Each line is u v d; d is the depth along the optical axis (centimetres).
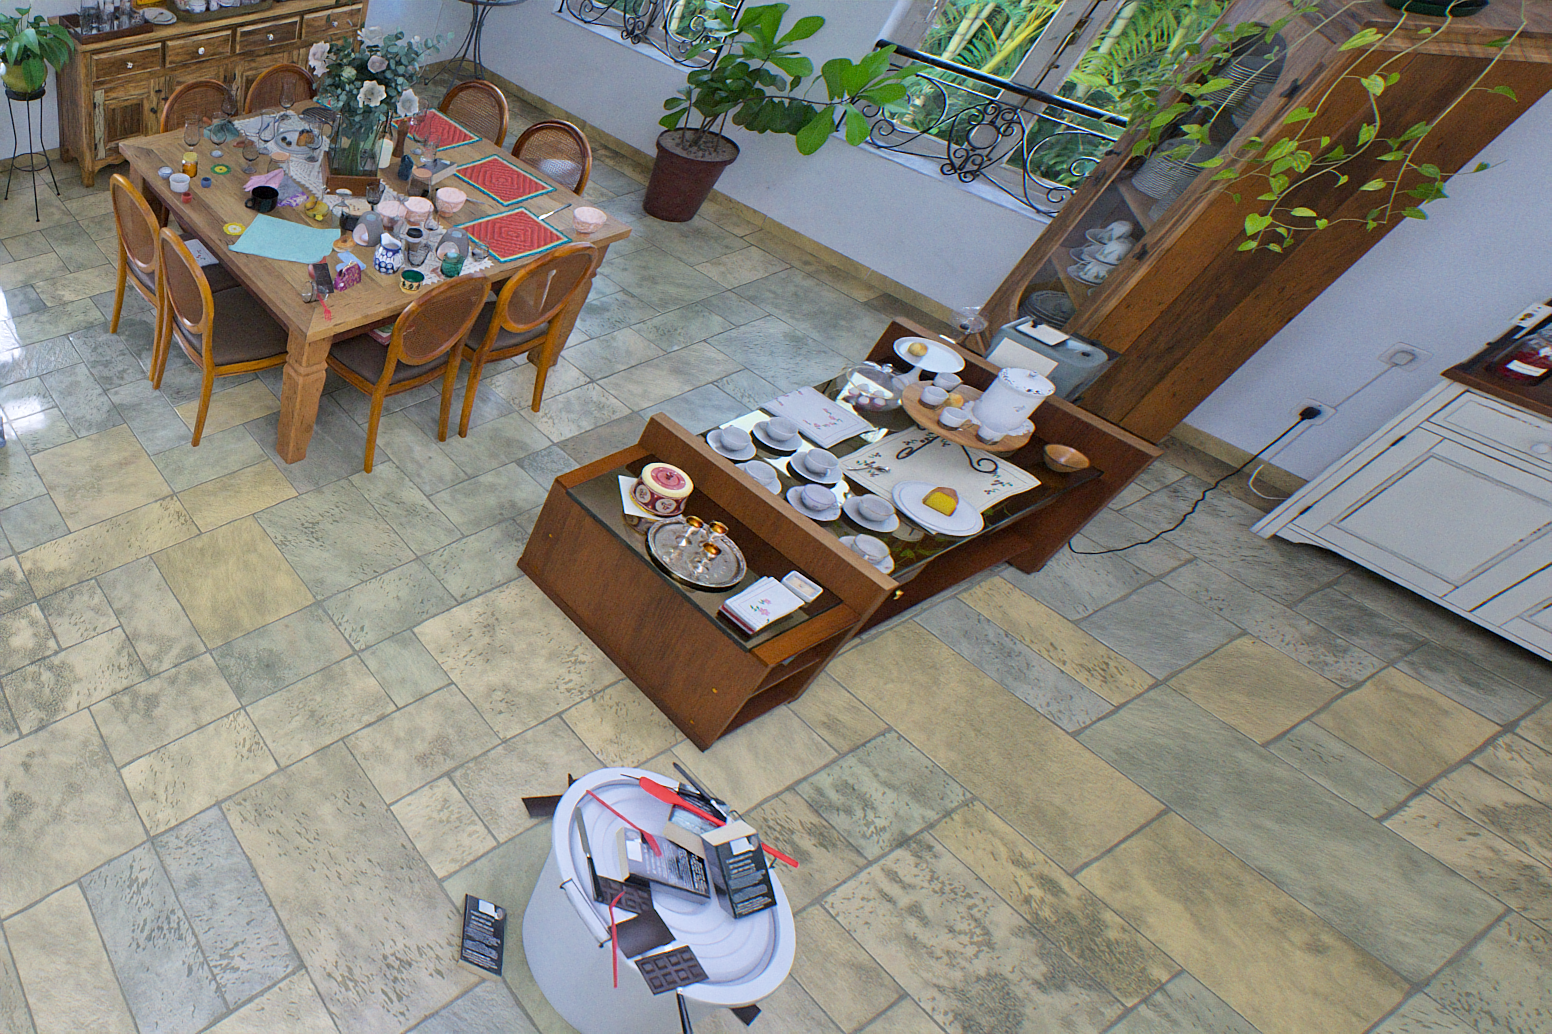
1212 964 281.3
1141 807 312.1
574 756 314.2
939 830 303.0
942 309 491.8
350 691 328.4
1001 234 464.2
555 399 443.5
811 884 289.2
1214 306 360.0
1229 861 301.8
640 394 447.3
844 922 282.3
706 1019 263.1
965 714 331.9
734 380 456.2
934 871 294.1
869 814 305.3
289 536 378.4
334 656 338.4
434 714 323.1
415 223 408.0
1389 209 318.8
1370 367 385.1
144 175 443.8
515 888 284.0
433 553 373.9
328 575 364.6
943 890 290.4
